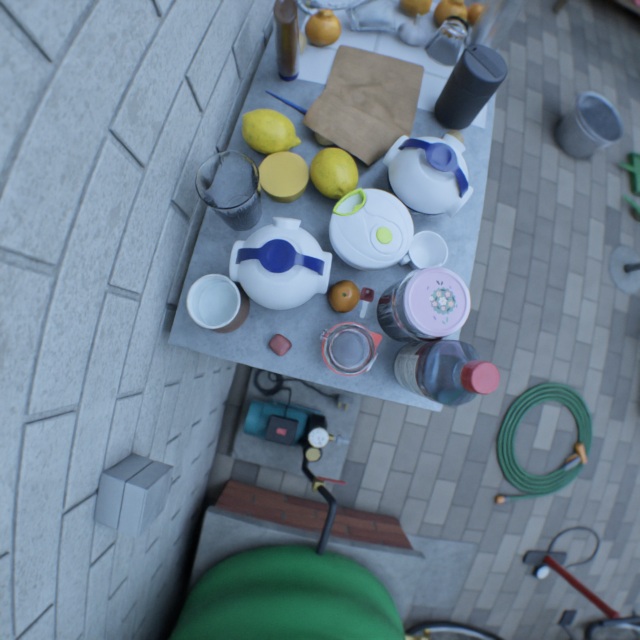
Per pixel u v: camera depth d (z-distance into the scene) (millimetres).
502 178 1639
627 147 1659
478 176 657
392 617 942
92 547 521
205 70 509
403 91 657
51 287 336
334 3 685
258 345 636
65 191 310
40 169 268
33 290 303
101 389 477
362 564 1136
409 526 1531
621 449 1546
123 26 296
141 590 826
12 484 310
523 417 1562
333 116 613
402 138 566
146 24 328
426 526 1530
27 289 294
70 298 365
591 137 1413
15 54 195
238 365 1581
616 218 1628
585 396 1567
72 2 221
